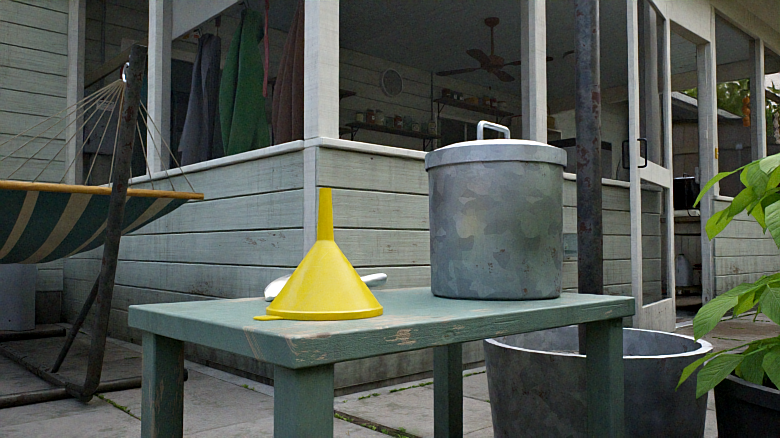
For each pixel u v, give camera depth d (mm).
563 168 843
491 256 759
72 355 2995
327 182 2137
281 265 2266
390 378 2329
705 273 4524
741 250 4846
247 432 1744
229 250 2559
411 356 2382
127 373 2565
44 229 2249
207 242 2708
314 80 2143
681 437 924
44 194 2052
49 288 4273
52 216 2173
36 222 2179
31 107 4233
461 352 1020
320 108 2126
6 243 2324
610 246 3452
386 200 2320
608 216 3447
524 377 966
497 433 1056
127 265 3415
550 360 933
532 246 763
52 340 3490
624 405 900
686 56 6408
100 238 2518
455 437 1004
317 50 2135
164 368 685
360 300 579
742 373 704
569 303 725
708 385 667
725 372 660
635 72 3155
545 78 3067
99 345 1941
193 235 2813
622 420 810
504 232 757
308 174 2154
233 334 523
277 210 2295
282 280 796
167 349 688
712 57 4554
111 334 3625
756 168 803
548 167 778
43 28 4299
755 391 618
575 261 3218
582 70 1088
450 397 999
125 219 2377
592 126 1079
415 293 885
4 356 2971
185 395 2189
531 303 725
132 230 2679
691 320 4362
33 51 4252
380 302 740
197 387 2308
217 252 2637
